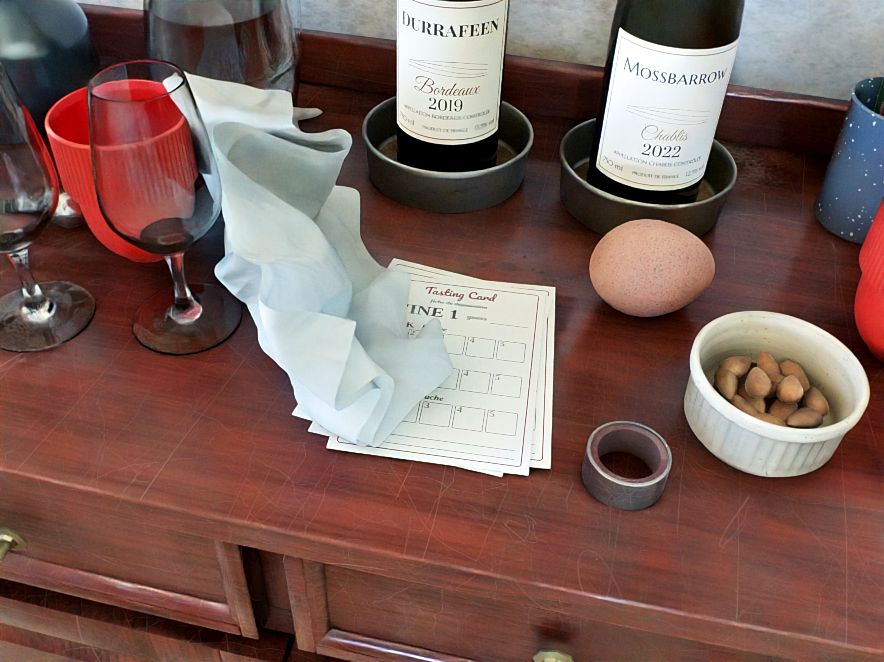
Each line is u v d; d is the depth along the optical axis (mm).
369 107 724
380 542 411
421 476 441
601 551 412
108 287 542
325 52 726
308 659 548
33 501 494
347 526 417
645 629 404
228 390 480
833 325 540
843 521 429
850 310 552
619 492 421
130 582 532
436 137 596
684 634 400
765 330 480
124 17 744
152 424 460
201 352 502
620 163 581
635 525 424
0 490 448
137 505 427
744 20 688
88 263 559
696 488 442
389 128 673
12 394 472
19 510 505
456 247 585
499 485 439
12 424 456
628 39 532
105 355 497
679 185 585
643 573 404
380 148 668
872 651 379
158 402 472
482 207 616
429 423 464
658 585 399
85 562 530
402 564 411
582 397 486
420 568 410
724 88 552
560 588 397
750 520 428
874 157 561
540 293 548
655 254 497
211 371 491
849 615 391
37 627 591
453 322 525
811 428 440
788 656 394
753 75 716
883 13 661
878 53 682
